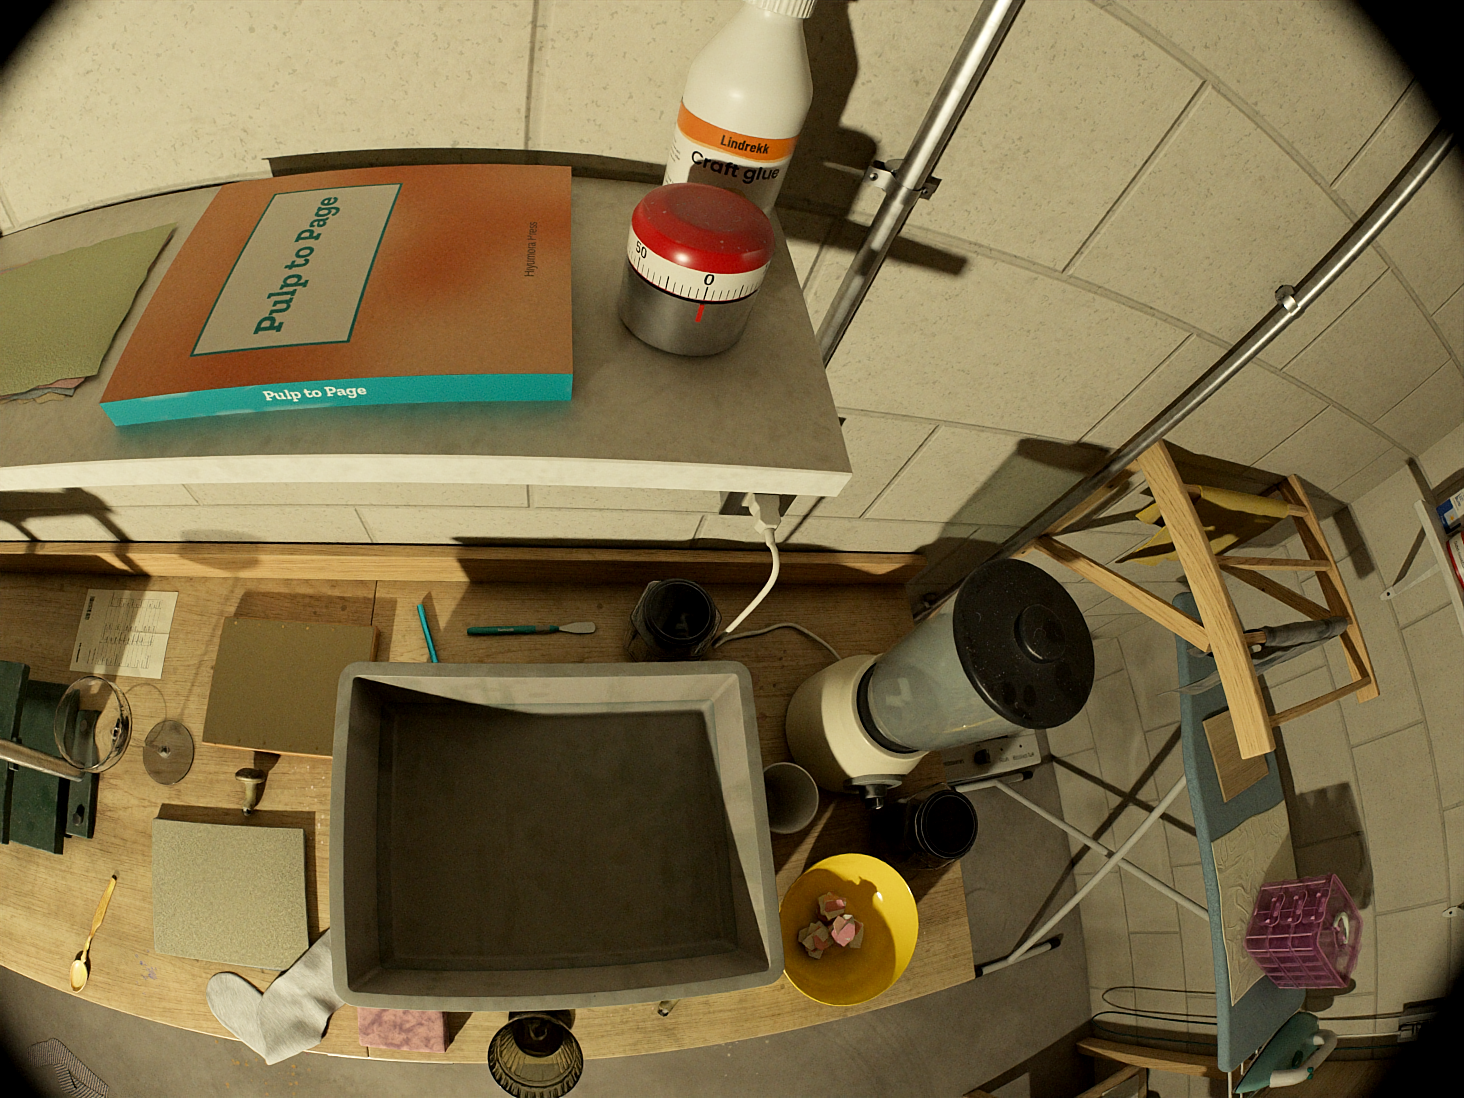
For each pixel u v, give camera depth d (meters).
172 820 0.528
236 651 0.633
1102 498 0.743
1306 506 0.713
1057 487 0.729
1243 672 0.503
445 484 0.604
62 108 0.166
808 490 0.266
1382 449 0.673
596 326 0.264
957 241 0.384
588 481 0.243
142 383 0.182
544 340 0.233
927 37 0.248
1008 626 0.456
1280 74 0.212
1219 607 0.539
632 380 0.254
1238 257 0.371
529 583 0.791
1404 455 0.694
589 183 0.319
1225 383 0.532
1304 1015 0.657
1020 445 0.634
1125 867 1.179
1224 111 0.254
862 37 0.251
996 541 0.868
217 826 0.544
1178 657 1.015
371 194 0.257
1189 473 0.718
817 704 0.698
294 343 0.206
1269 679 1.081
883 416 0.573
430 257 0.242
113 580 0.632
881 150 0.319
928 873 0.728
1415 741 0.679
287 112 0.240
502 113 0.276
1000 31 0.219
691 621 0.690
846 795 0.756
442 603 0.750
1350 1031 0.599
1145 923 1.323
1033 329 0.467
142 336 0.191
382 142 0.276
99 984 0.402
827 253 0.394
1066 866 1.648
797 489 0.265
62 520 0.531
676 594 0.700
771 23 0.197
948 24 0.239
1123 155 0.305
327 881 0.566
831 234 0.379
